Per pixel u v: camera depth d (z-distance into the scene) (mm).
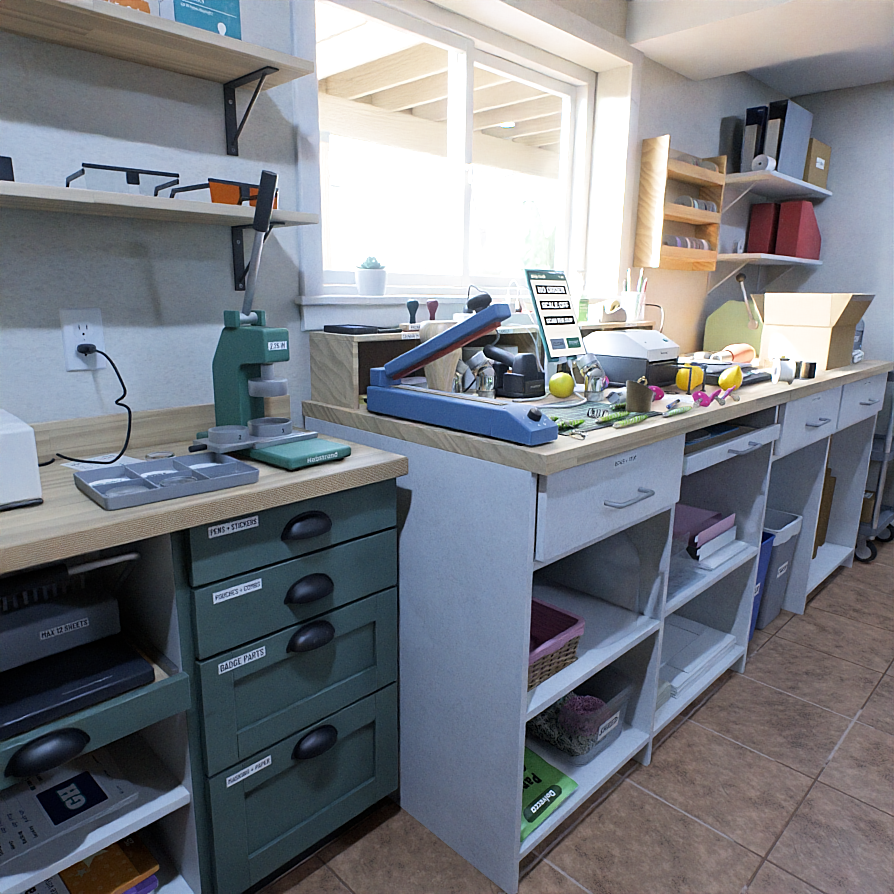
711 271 3020
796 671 2111
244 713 1147
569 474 1162
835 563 2733
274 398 1497
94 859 1158
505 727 1250
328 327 1502
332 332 1495
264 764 1186
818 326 2324
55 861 986
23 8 980
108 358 1162
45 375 1200
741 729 1826
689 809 1541
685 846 1438
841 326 2374
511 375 1623
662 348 1808
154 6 1222
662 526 1544
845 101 3136
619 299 2457
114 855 1167
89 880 1117
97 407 1272
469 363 1600
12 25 1045
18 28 1057
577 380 1845
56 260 1181
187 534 1015
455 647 1315
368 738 1375
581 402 1551
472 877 1355
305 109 1453
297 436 1261
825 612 2505
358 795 1372
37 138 1130
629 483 1322
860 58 2734
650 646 1617
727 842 1450
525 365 1617
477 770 1325
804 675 2089
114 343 1274
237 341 1251
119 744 1239
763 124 2819
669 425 1375
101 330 1248
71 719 927
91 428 1235
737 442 1687
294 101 1442
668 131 2554
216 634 1072
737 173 2750
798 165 2920
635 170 2439
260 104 1396
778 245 3113
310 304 1533
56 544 851
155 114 1255
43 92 1125
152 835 1312
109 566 1241
